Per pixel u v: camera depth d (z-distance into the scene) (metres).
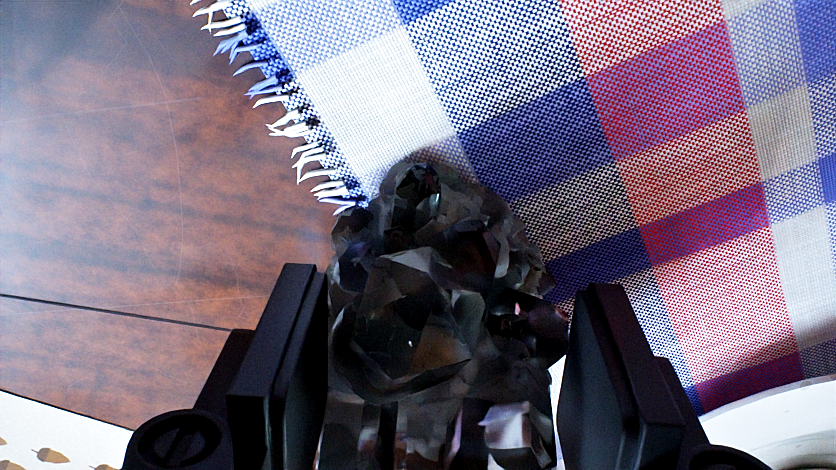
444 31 0.128
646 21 0.129
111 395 0.180
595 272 0.162
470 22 0.128
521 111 0.138
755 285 0.167
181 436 0.090
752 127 0.142
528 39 0.130
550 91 0.136
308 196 0.148
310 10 0.125
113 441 0.190
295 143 0.141
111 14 0.125
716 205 0.153
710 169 0.148
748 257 0.162
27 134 0.137
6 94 0.132
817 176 0.150
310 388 0.116
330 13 0.125
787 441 0.186
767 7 0.128
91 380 0.177
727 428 0.173
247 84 0.133
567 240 0.157
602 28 0.129
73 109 0.135
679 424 0.091
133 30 0.127
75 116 0.136
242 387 0.093
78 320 0.165
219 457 0.085
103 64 0.130
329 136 0.139
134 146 0.140
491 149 0.143
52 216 0.148
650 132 0.142
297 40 0.128
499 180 0.147
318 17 0.126
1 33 0.125
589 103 0.138
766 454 0.196
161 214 0.149
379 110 0.137
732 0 0.127
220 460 0.085
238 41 0.127
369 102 0.136
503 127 0.140
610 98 0.137
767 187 0.151
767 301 0.170
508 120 0.139
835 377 0.163
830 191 0.152
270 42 0.128
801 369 0.184
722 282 0.166
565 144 0.143
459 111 0.138
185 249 0.155
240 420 0.093
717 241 0.159
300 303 0.113
